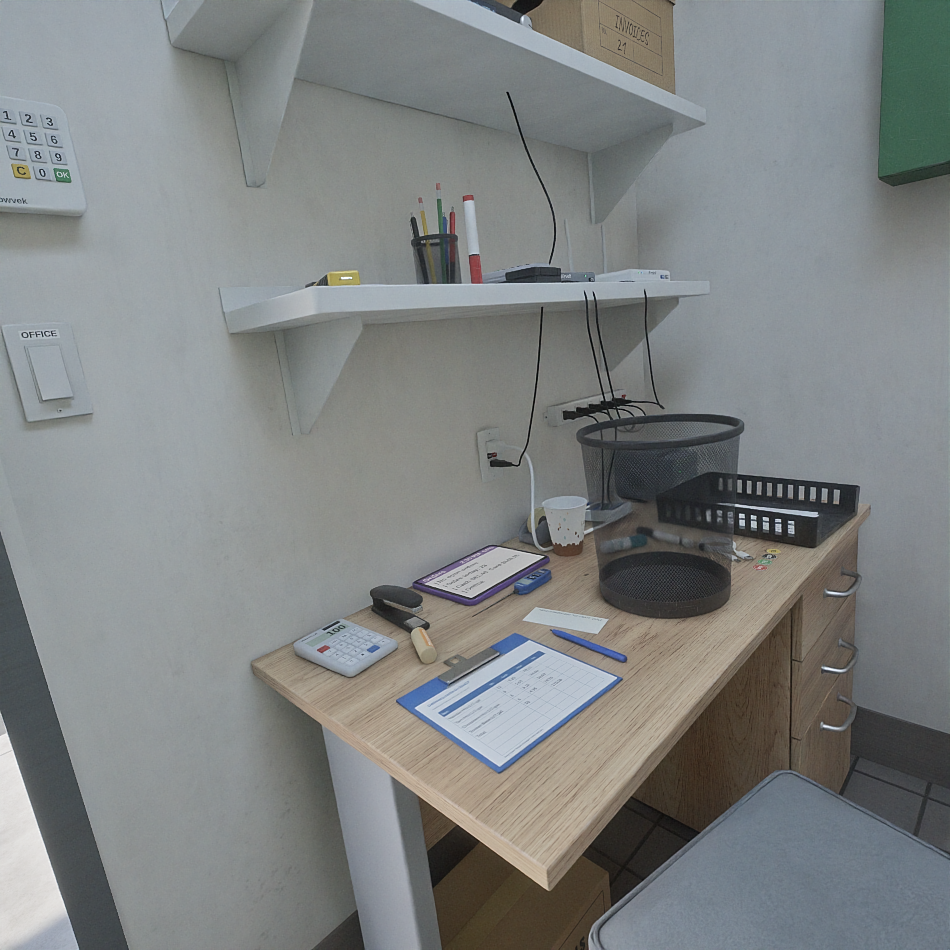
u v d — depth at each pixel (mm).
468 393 1232
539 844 532
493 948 1006
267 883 988
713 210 1500
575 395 1505
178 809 872
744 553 1105
